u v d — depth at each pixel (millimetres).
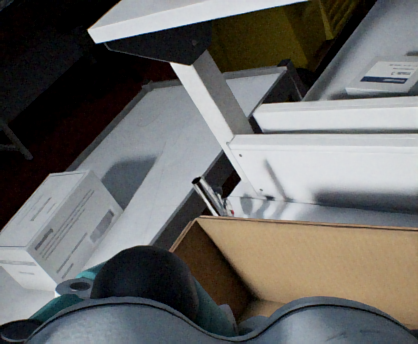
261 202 877
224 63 2965
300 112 811
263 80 1296
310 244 581
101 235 1120
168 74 4102
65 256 1055
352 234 535
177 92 1481
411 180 673
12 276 1113
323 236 560
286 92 1246
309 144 740
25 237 1032
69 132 4205
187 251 654
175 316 94
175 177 1165
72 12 4249
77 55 5129
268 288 691
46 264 1024
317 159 744
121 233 1107
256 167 835
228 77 1385
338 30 2844
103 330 89
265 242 621
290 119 834
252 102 1243
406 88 816
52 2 4785
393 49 1021
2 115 4695
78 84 4963
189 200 1060
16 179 4032
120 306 93
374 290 580
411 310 572
